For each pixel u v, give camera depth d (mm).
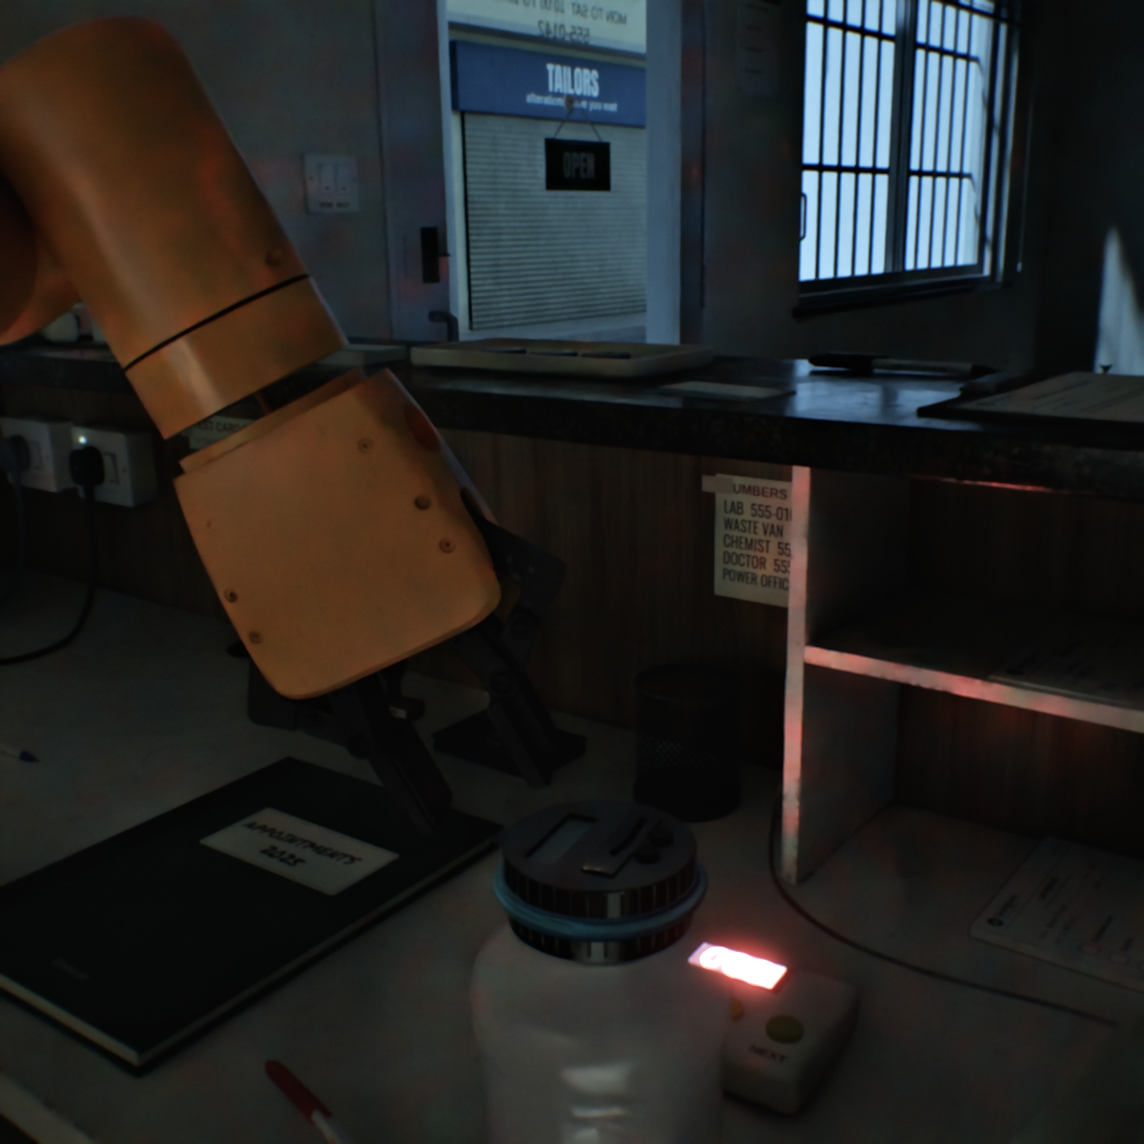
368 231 2132
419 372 1013
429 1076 655
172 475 1437
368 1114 627
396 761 483
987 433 671
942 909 803
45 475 1540
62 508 1600
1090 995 711
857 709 874
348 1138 599
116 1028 669
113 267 414
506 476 1125
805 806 828
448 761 1043
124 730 1123
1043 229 4891
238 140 1898
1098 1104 515
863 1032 683
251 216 428
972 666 745
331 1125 608
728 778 980
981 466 674
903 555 899
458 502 453
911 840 894
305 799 935
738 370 981
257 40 1899
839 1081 644
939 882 836
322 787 955
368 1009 712
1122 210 4761
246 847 863
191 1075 659
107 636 1388
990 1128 609
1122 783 847
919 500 890
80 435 1471
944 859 866
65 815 959
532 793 981
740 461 973
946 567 889
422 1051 675
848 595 833
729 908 810
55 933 761
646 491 1034
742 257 3120
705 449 779
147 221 409
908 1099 630
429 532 446
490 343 1133
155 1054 671
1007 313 4707
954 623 825
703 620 1028
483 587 452
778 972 686
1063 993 714
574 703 1136
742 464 973
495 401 875
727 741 975
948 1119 615
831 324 3562
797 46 3181
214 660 1303
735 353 3162
